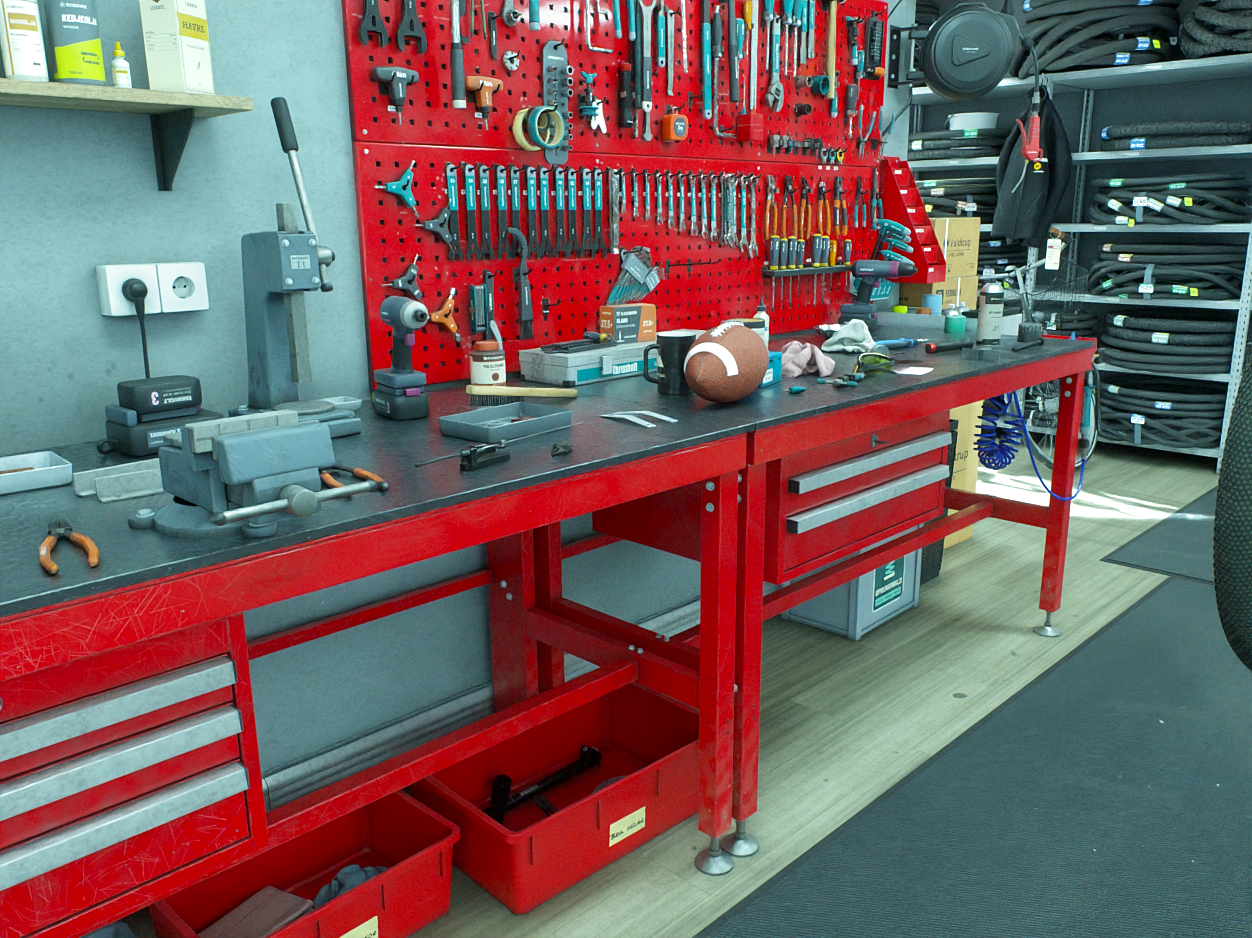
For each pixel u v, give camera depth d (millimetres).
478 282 2256
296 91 1905
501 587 2363
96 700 1115
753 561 1925
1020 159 5246
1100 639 3084
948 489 3294
